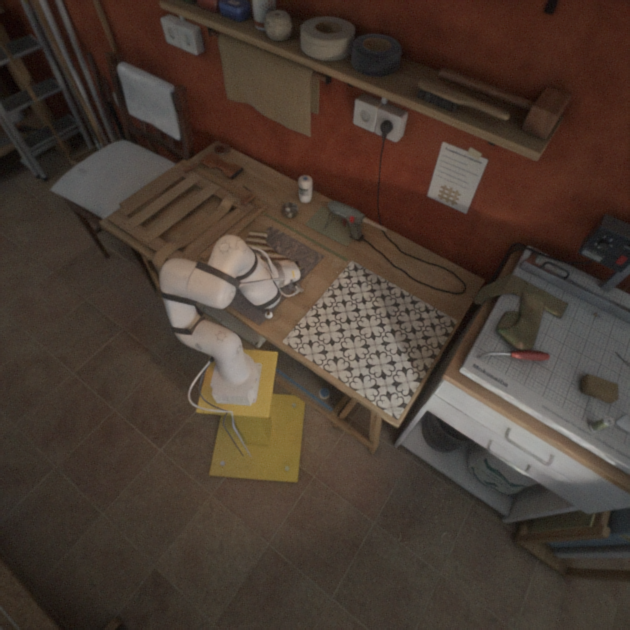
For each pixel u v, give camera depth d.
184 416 1.757
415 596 1.434
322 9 1.127
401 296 1.373
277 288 1.025
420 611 1.411
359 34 1.114
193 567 1.454
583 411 0.933
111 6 1.647
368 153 1.392
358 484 1.635
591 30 0.817
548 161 1.051
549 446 0.966
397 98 0.980
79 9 1.788
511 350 1.015
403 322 1.317
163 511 1.550
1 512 1.522
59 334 1.950
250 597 1.413
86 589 1.404
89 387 1.811
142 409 1.766
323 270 1.423
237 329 1.761
